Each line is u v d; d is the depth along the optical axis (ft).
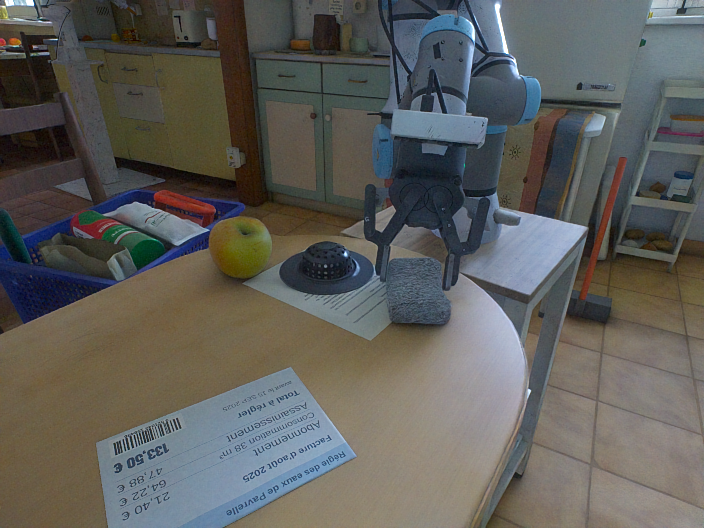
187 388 1.238
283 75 7.995
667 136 7.011
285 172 8.987
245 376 1.279
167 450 1.062
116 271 2.507
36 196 9.804
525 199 5.298
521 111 2.018
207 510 0.933
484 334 1.452
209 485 0.982
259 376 1.279
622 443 4.218
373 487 0.981
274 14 8.629
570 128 4.779
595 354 5.309
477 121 1.432
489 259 2.484
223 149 9.436
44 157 12.422
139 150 10.673
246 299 1.626
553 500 3.719
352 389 1.235
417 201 1.646
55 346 1.397
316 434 1.101
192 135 9.684
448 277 1.593
